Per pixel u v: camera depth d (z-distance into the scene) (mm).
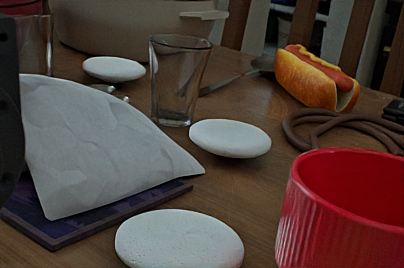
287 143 535
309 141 524
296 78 651
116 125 410
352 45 1049
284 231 240
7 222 345
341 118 590
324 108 615
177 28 724
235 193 422
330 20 3400
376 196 280
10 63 181
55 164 345
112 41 716
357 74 3364
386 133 583
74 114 378
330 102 607
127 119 427
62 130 359
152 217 330
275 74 715
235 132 481
